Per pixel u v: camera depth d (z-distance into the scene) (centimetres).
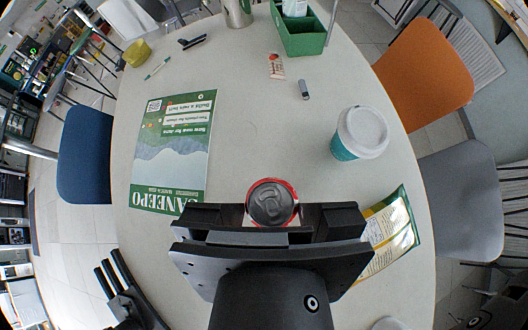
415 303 20.4
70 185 31.0
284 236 7.4
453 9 41.4
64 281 92.7
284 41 33.1
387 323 18.2
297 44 30.6
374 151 19.0
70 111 33.0
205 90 33.8
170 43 40.7
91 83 154.0
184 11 91.1
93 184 40.1
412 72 45.4
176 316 24.3
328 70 33.2
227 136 31.6
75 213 111.3
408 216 22.2
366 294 23.0
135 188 30.5
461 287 64.6
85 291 90.4
